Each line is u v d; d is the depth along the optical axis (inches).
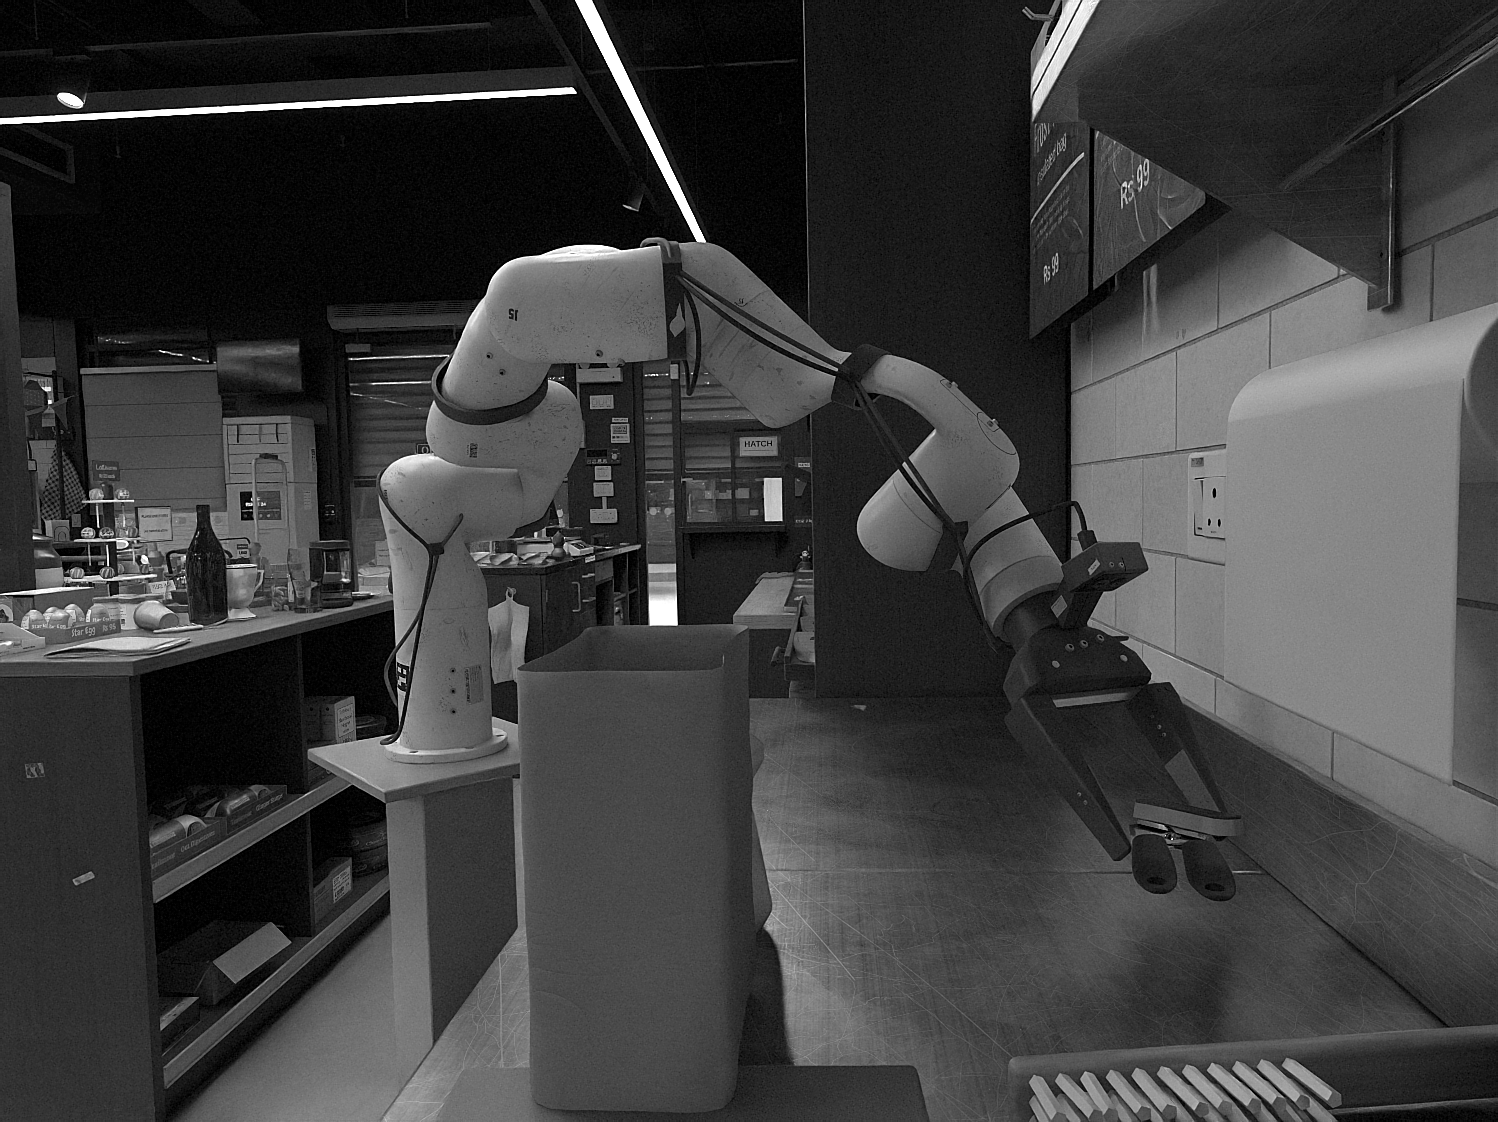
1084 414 50.35
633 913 16.96
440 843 39.08
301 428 239.73
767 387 30.62
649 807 16.78
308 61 202.73
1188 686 36.41
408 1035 41.02
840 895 27.40
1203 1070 16.94
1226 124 23.01
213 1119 73.61
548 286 29.99
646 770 16.72
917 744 43.87
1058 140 44.53
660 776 16.70
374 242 245.30
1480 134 19.80
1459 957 19.65
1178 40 20.42
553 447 39.31
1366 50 21.08
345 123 235.76
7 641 73.68
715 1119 16.83
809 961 23.53
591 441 244.22
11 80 224.77
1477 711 20.18
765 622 88.15
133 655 70.96
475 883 40.14
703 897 16.79
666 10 181.60
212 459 250.40
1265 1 18.87
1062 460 53.87
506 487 40.93
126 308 251.32
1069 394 53.37
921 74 53.18
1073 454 52.72
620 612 227.55
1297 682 19.59
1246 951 23.58
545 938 17.05
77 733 69.38
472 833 39.98
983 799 35.76
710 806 16.77
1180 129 23.10
